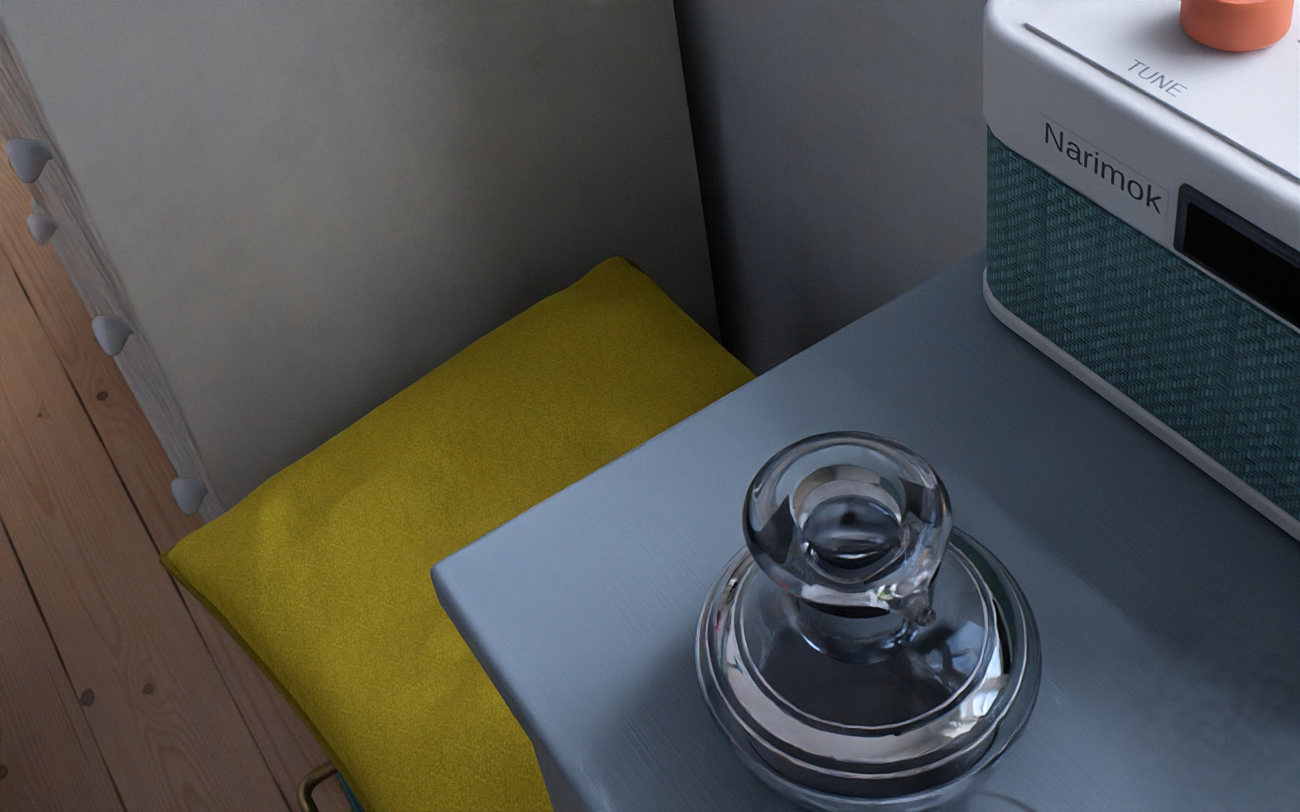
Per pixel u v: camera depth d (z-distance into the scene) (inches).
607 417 39.66
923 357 24.95
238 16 38.86
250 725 58.81
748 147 47.67
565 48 44.08
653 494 24.08
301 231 43.03
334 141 42.05
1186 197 19.84
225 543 40.68
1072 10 21.49
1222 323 20.63
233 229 41.97
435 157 43.89
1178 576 21.67
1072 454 23.28
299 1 39.44
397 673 36.31
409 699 35.95
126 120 38.87
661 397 39.93
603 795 20.97
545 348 41.70
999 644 19.42
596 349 41.42
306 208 42.73
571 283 48.81
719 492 23.90
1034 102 21.57
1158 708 20.47
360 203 43.49
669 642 22.33
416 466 39.78
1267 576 21.44
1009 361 24.61
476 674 35.55
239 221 41.93
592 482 24.43
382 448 40.75
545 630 22.81
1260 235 19.14
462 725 34.63
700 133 50.25
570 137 45.81
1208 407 21.68
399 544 38.83
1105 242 21.81
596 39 44.43
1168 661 20.87
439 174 44.26
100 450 69.28
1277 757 19.78
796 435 24.36
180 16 38.14
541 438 39.70
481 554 23.88
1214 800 19.56
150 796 57.55
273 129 40.98
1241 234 19.36
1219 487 22.49
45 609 64.01
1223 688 20.50
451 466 39.93
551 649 22.58
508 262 47.14
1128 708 20.54
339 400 46.79
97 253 45.71
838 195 44.06
